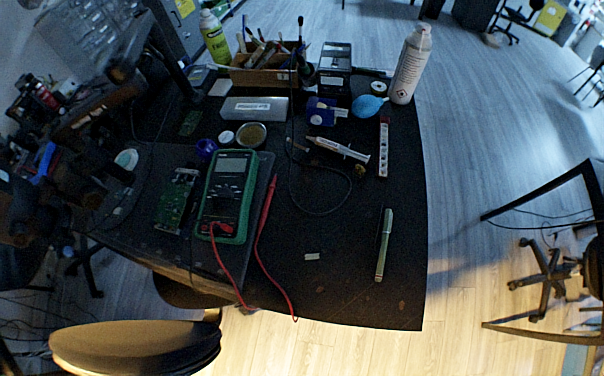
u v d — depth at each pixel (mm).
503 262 885
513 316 738
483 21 1834
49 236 237
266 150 456
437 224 1042
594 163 345
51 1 567
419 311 290
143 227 397
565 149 1137
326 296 320
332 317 303
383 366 762
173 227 374
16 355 271
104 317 925
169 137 507
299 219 383
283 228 378
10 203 147
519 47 1906
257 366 814
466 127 1313
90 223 412
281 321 911
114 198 438
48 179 232
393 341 813
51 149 560
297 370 795
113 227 395
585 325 502
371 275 327
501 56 1761
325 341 851
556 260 717
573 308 620
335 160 430
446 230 1020
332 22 2122
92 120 236
